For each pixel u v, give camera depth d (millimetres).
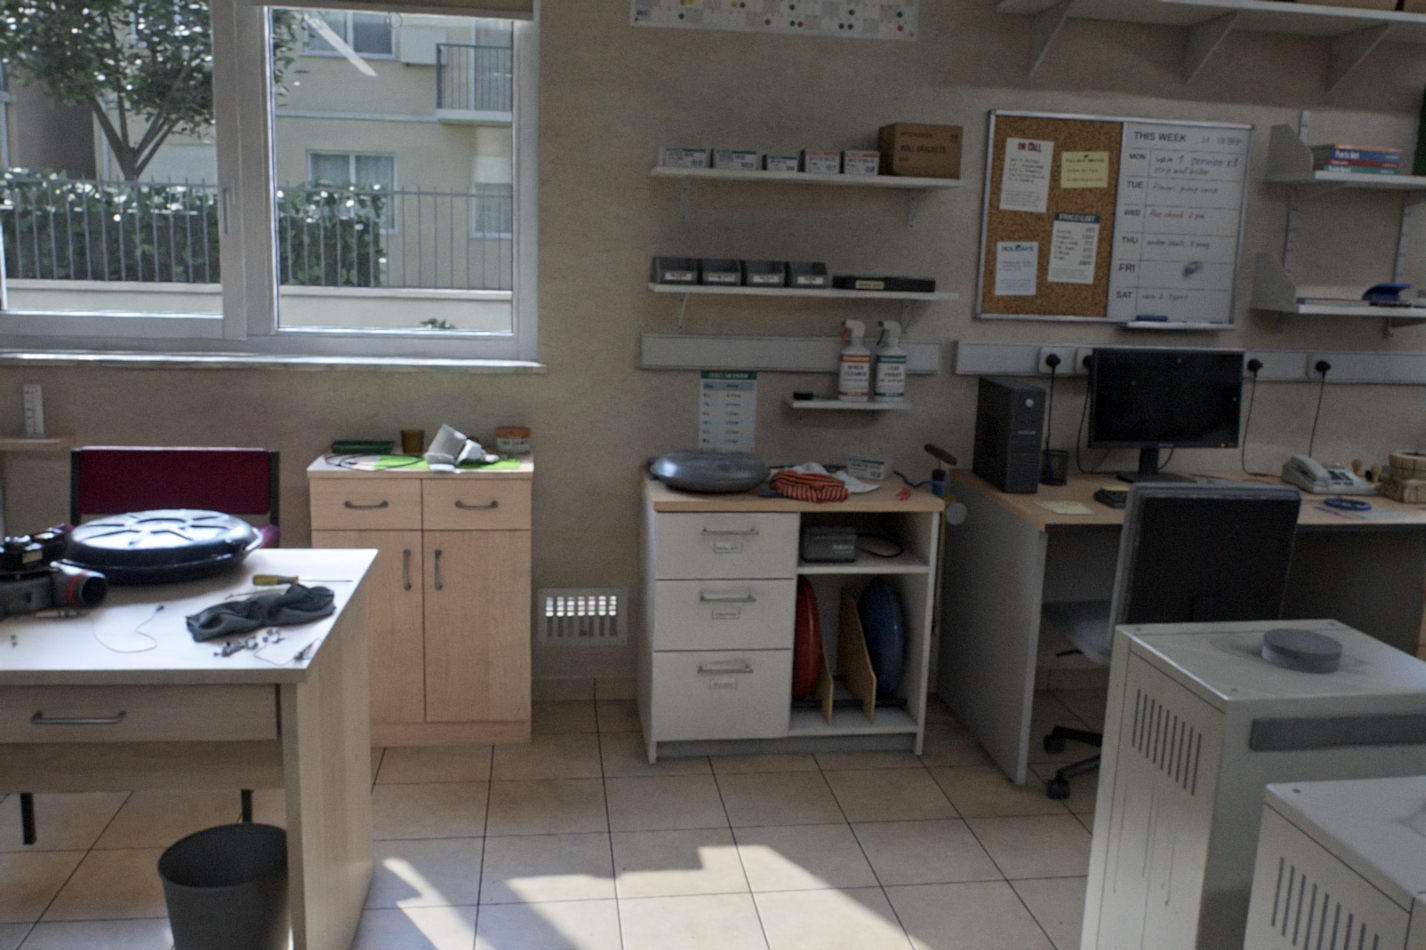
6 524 3354
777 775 3221
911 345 3590
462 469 3171
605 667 3693
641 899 2590
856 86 3456
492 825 2893
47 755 2328
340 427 3435
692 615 3182
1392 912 1198
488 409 3486
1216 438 3580
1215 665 1636
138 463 2996
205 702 1881
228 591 2205
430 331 3558
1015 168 3559
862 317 3593
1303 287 3779
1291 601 3845
